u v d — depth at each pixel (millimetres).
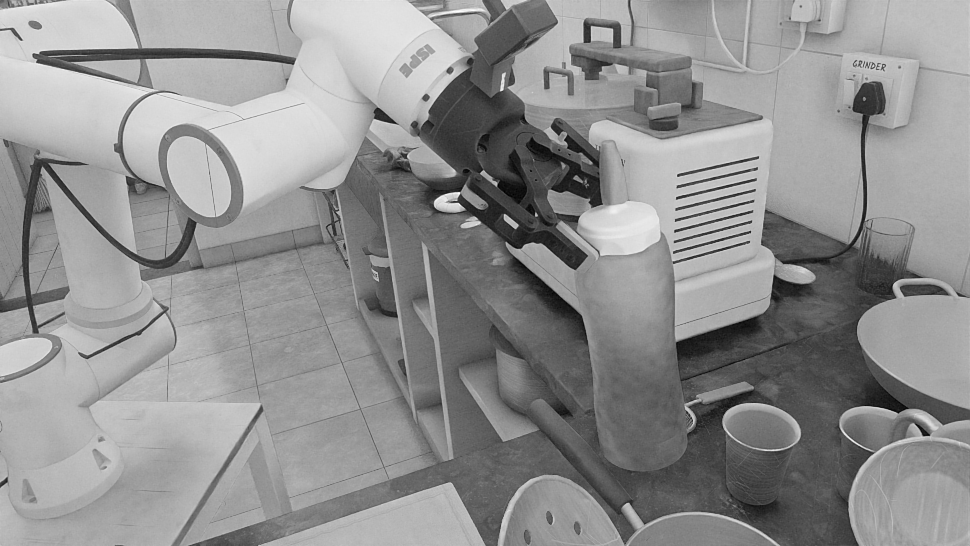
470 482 699
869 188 1059
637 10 1515
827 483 657
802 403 768
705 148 774
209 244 3286
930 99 930
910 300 815
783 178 1226
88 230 844
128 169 531
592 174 529
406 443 2032
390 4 509
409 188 1560
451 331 1555
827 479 661
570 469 704
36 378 830
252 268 3270
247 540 650
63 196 816
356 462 1972
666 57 828
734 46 1262
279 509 1144
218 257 3318
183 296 3052
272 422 2172
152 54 756
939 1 885
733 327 924
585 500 312
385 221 1808
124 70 784
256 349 2587
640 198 791
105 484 920
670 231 802
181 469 954
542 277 1047
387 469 1936
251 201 494
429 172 1481
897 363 789
